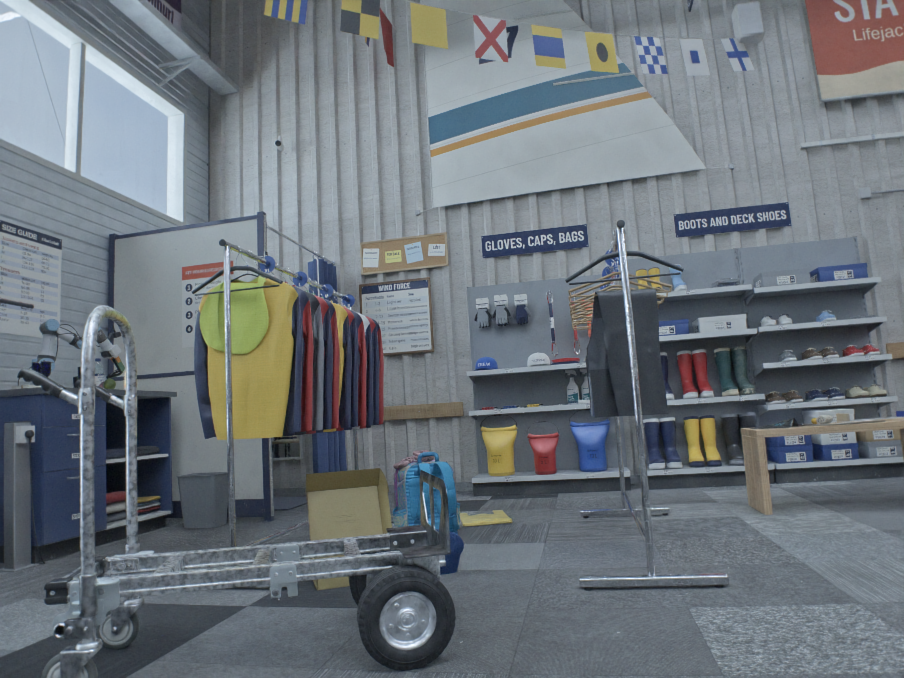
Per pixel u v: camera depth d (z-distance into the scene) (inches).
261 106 234.00
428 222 214.96
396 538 75.46
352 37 227.68
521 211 208.49
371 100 223.09
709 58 199.42
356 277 217.04
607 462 190.92
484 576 94.41
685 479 173.93
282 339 103.82
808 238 188.56
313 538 102.57
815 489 153.78
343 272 219.57
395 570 62.42
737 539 106.79
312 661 64.13
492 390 200.72
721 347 187.44
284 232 226.18
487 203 209.90
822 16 190.35
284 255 225.19
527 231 205.72
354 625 75.03
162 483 159.85
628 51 206.57
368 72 225.38
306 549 73.92
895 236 182.09
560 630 69.11
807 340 182.47
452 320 208.55
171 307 172.77
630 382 94.66
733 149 196.07
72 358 162.70
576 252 203.19
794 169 191.50
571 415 194.69
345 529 104.72
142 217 195.23
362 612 60.28
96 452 134.40
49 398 123.17
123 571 68.62
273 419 102.39
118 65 188.13
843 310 181.18
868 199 185.97
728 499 149.19
